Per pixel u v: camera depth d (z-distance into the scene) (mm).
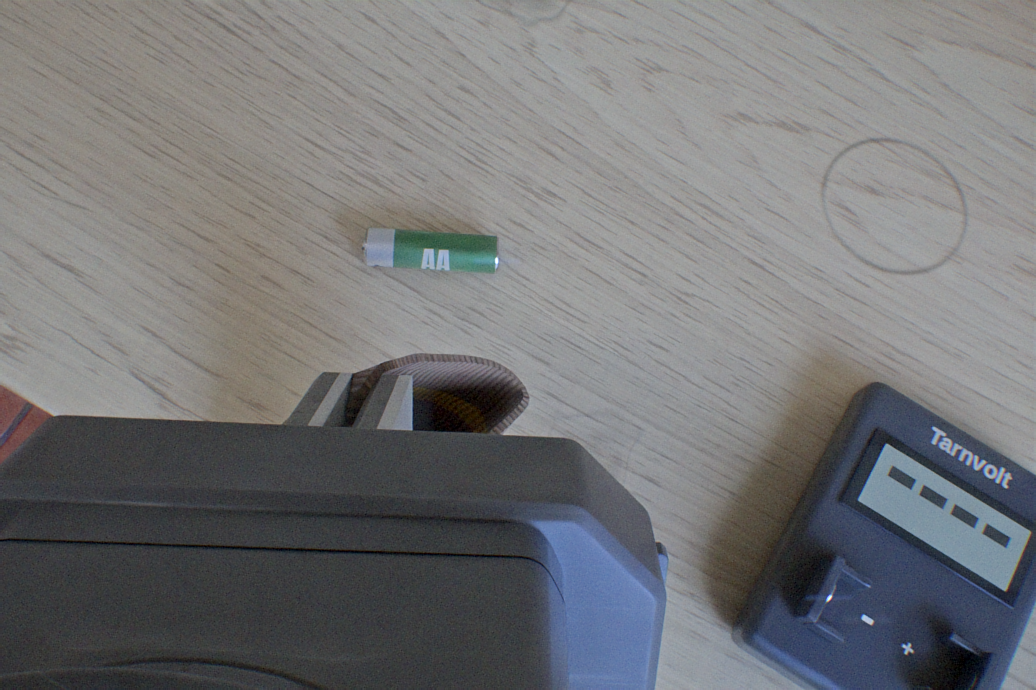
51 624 117
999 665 317
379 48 390
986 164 405
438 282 361
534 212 375
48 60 372
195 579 127
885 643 315
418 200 371
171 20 384
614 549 146
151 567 129
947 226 393
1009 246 393
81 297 344
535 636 121
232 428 161
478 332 357
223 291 351
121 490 143
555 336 360
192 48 381
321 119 377
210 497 143
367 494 144
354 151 375
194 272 352
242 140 371
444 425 291
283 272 356
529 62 396
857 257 384
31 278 345
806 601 310
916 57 418
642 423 353
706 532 342
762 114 401
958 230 393
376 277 359
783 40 414
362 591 126
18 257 347
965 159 404
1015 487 337
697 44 408
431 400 281
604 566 146
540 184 379
